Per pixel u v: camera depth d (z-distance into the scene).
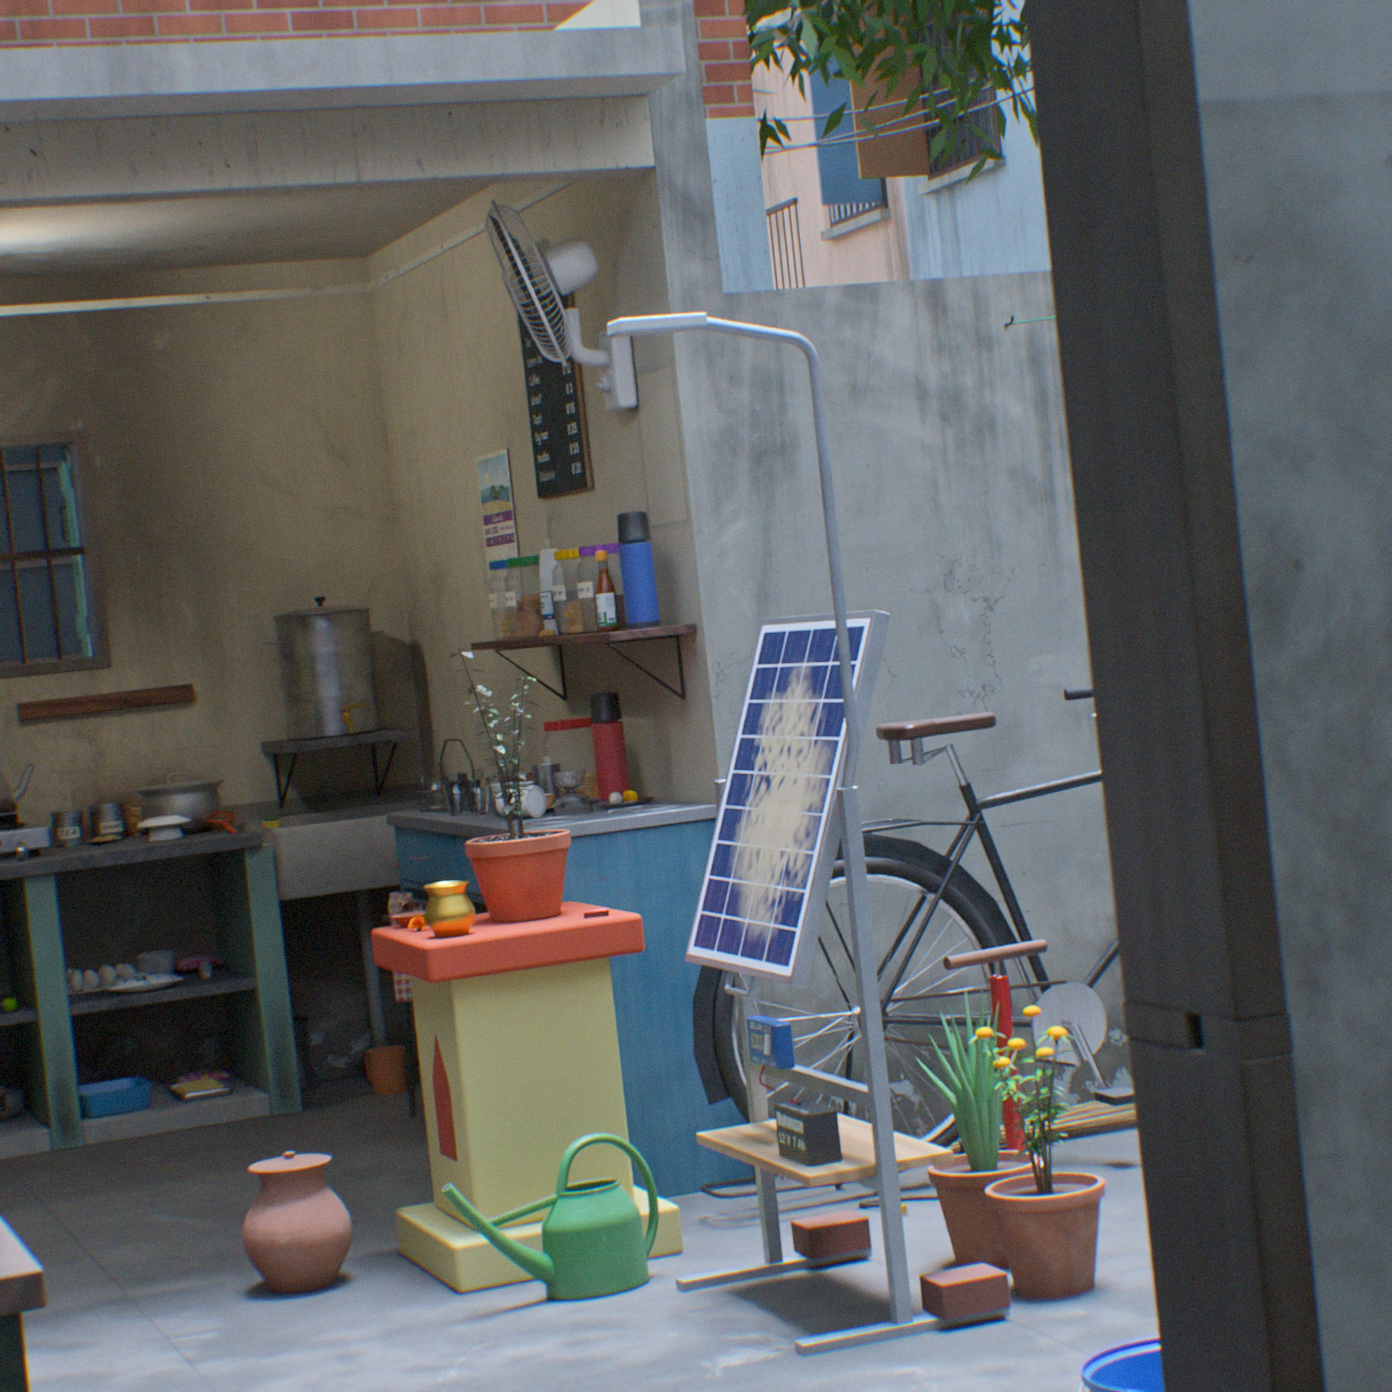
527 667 8.123
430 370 8.696
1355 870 1.774
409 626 9.235
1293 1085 1.755
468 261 8.220
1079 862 7.130
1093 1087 7.140
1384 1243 1.780
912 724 6.551
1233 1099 1.756
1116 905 1.865
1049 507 7.106
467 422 8.401
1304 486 1.763
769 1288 5.829
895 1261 5.360
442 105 6.609
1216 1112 1.776
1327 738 1.768
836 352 6.924
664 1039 6.808
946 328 7.018
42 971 8.342
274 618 8.938
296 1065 8.583
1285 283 1.759
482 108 6.640
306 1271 6.202
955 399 7.025
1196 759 1.752
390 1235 6.716
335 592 9.176
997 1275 5.389
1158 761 1.795
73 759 8.907
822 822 5.390
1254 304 1.752
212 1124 8.511
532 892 6.271
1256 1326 1.760
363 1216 6.965
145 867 8.978
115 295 8.954
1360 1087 1.775
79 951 8.912
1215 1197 1.789
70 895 8.903
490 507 8.260
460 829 7.130
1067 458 7.123
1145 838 1.820
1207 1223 1.802
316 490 9.157
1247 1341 1.772
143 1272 6.604
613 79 6.533
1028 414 7.089
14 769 8.850
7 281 8.848
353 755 9.193
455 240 8.266
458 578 8.662
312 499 9.153
